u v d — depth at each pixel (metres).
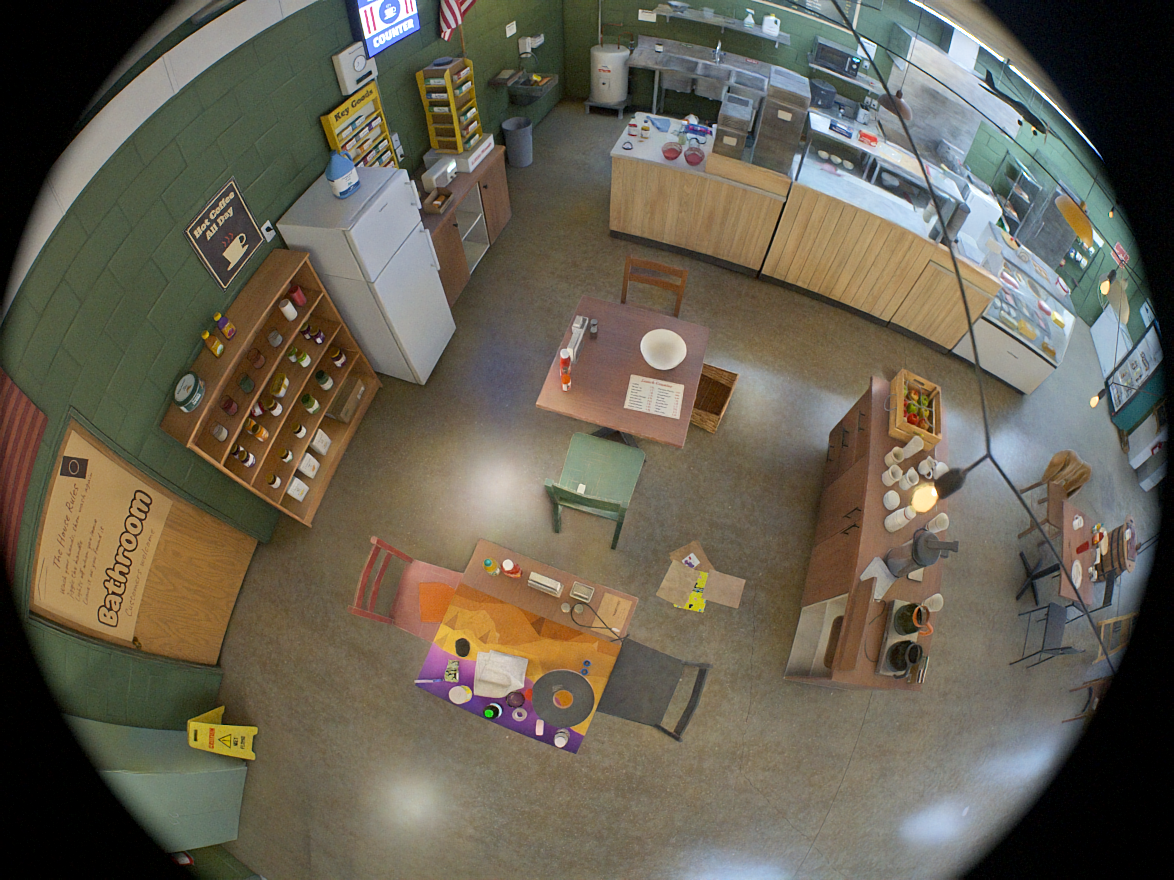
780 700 2.473
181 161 1.337
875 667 1.804
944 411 2.390
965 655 2.430
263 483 2.623
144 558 1.792
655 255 3.970
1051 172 2.494
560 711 1.820
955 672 2.386
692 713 1.780
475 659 1.963
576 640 2.003
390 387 3.437
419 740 2.396
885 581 1.976
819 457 3.161
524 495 3.081
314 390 2.905
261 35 1.305
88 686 1.070
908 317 3.457
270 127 1.793
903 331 3.616
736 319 3.671
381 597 2.787
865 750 2.241
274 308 2.431
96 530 1.398
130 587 1.660
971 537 2.831
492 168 3.399
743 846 2.020
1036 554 2.686
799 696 2.473
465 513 3.031
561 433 3.263
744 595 2.779
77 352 1.107
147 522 1.813
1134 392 2.572
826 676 1.949
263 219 2.083
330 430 3.158
